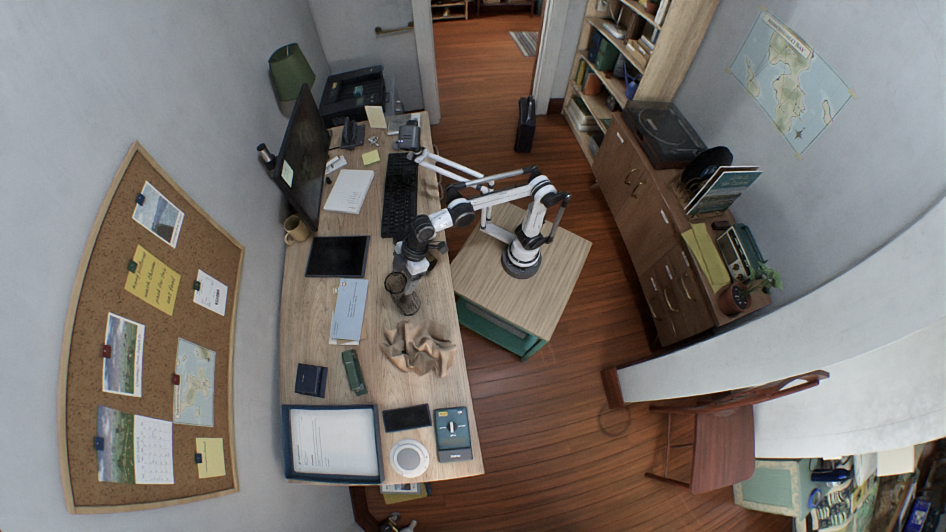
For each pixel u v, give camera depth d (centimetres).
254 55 90.7
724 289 110.9
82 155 25.8
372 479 77.0
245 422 67.9
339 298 103.9
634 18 138.7
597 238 202.9
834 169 66.2
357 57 185.4
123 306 35.7
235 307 75.3
